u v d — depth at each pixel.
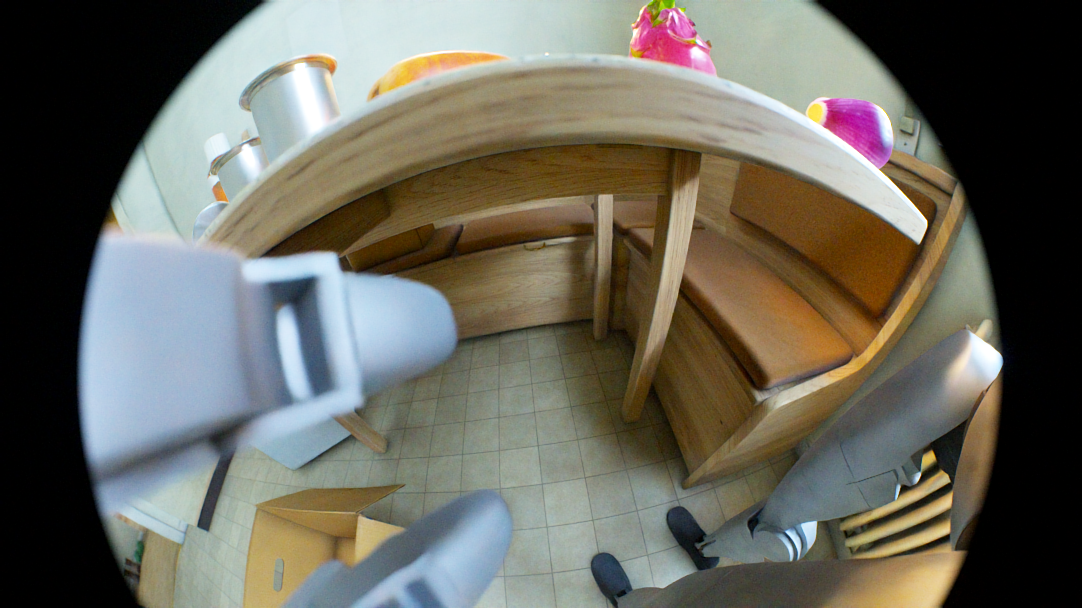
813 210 0.326
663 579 0.470
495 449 0.780
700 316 0.458
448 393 0.955
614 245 0.820
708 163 0.660
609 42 0.492
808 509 0.170
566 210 0.914
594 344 1.034
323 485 0.722
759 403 0.323
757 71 0.259
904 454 0.061
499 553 0.056
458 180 0.271
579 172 0.279
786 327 0.354
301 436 0.680
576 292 1.001
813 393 0.284
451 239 0.848
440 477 0.732
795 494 0.190
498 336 1.141
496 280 0.926
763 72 0.244
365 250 0.762
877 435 0.089
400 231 0.309
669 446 0.708
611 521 0.596
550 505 0.647
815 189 0.294
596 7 0.350
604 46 0.511
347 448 0.828
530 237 0.791
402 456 0.791
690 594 0.111
